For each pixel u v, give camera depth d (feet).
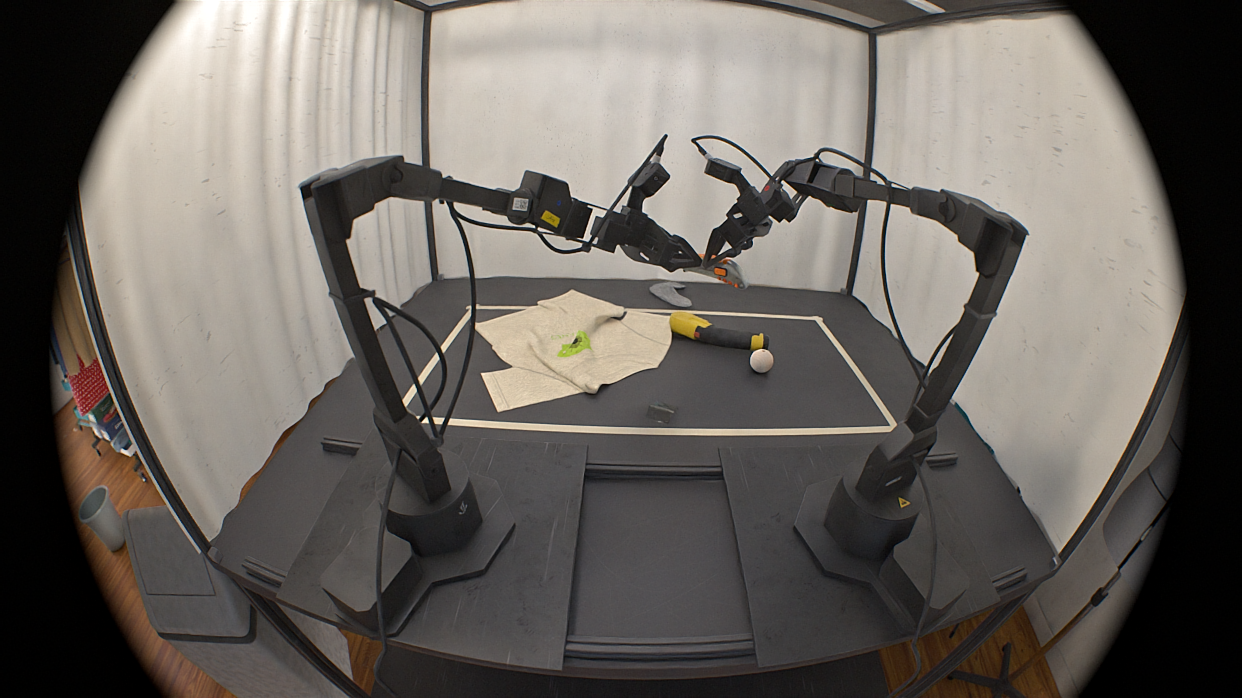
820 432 2.600
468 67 3.752
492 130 4.099
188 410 1.459
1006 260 0.994
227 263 1.757
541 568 1.677
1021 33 1.371
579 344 3.340
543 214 1.757
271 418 2.253
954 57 2.234
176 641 1.488
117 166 0.769
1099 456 1.272
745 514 1.946
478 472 2.144
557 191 1.760
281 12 1.510
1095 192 1.204
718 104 3.950
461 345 3.465
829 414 2.762
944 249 2.961
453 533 1.637
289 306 2.423
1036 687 2.374
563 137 4.147
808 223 4.457
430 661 3.126
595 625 1.539
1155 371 0.884
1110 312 1.220
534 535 1.826
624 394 2.941
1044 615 3.065
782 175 1.891
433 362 3.224
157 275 1.189
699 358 3.369
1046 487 1.688
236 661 1.813
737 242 2.082
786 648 1.332
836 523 1.730
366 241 3.382
